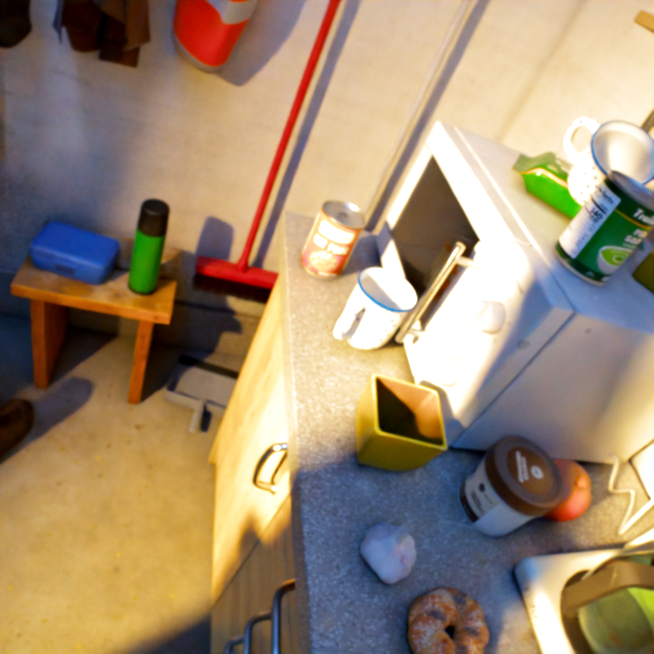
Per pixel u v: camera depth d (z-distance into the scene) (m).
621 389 0.607
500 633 0.510
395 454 0.564
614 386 0.600
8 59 1.107
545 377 0.571
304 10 1.113
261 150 1.358
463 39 1.187
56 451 1.385
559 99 1.170
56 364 1.584
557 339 0.525
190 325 1.760
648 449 0.797
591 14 1.098
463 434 0.644
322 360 0.712
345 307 0.815
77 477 1.357
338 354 0.732
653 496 0.769
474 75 1.255
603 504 0.705
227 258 1.604
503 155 0.799
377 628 0.472
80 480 1.354
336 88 1.255
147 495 1.399
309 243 0.826
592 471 0.748
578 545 0.634
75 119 1.235
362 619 0.474
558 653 0.478
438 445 0.566
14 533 1.189
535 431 0.655
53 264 1.239
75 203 1.408
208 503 1.451
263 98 1.256
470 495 0.595
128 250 1.431
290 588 0.580
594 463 0.763
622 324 0.520
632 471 0.782
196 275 1.571
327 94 1.264
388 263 0.891
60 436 1.421
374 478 0.601
